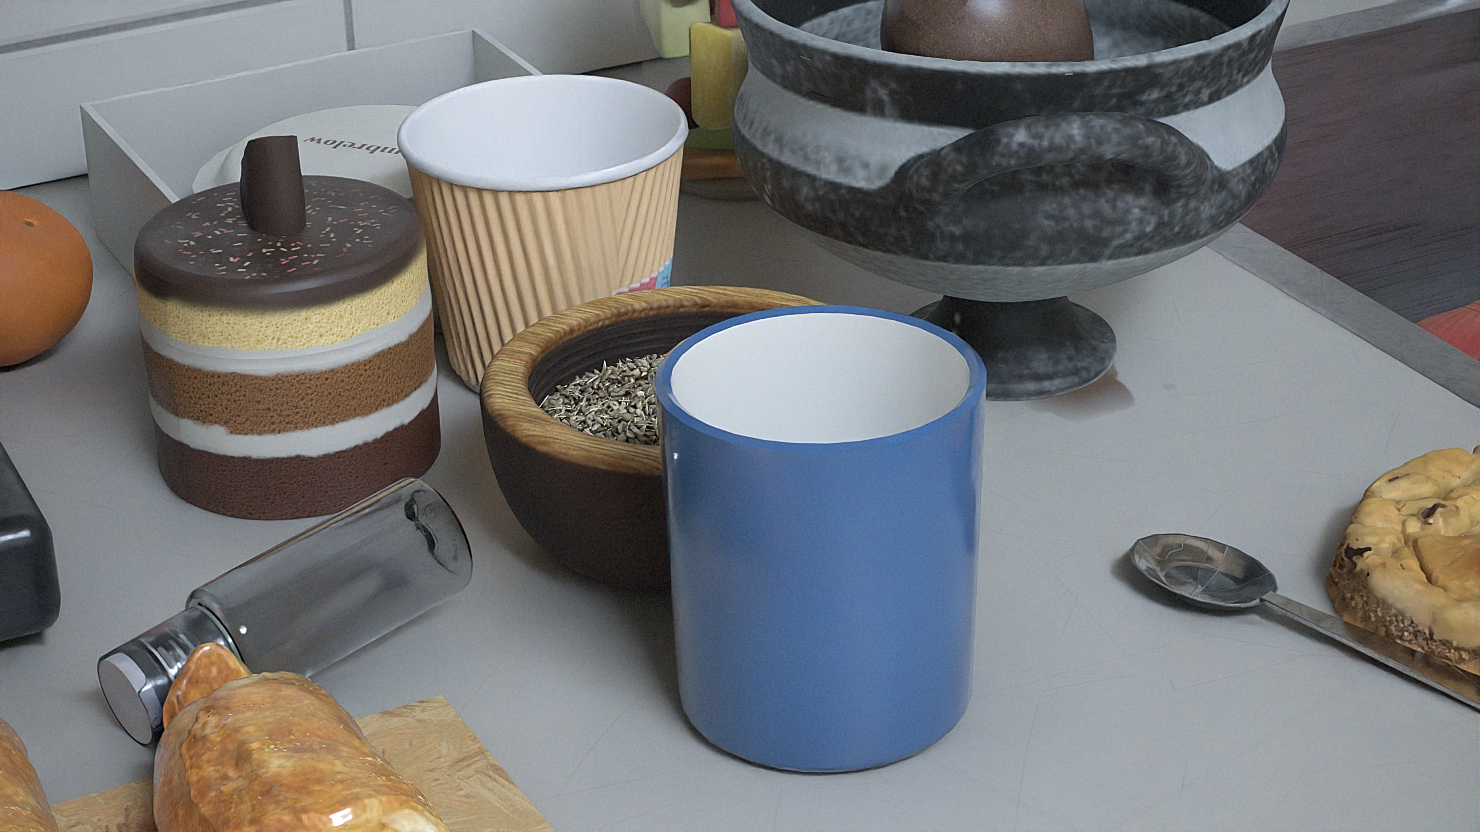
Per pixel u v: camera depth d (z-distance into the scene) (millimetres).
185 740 725
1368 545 830
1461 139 1291
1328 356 982
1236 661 818
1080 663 820
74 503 915
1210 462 919
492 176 918
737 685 767
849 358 802
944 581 760
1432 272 1308
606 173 919
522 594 860
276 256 886
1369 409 948
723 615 760
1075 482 910
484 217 928
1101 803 761
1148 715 796
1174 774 771
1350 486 904
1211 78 882
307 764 704
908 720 771
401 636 841
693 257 1064
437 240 946
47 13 1112
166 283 880
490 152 995
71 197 1128
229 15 1145
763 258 1062
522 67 1094
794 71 896
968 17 864
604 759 784
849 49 874
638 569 835
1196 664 818
